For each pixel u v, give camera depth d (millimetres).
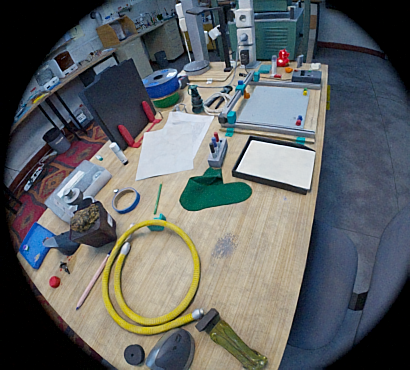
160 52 3484
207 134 741
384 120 1659
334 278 587
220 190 561
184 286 417
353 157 1458
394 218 454
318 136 631
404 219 393
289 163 561
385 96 1897
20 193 1985
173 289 417
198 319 361
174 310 376
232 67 1057
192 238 486
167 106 931
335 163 1454
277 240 445
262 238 455
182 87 1022
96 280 455
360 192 1263
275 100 776
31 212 1733
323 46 2987
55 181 1960
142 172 670
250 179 558
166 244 488
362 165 1395
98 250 509
